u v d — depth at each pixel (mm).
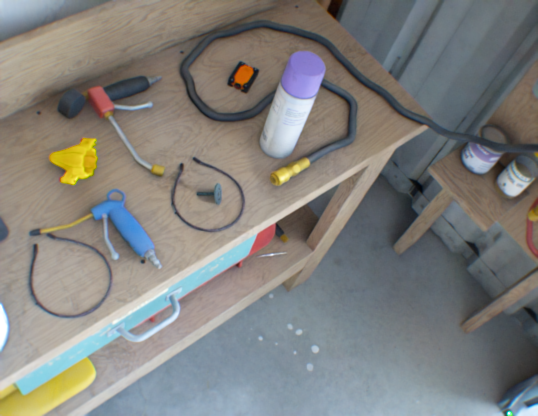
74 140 1048
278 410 1775
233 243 1030
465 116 1879
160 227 1002
